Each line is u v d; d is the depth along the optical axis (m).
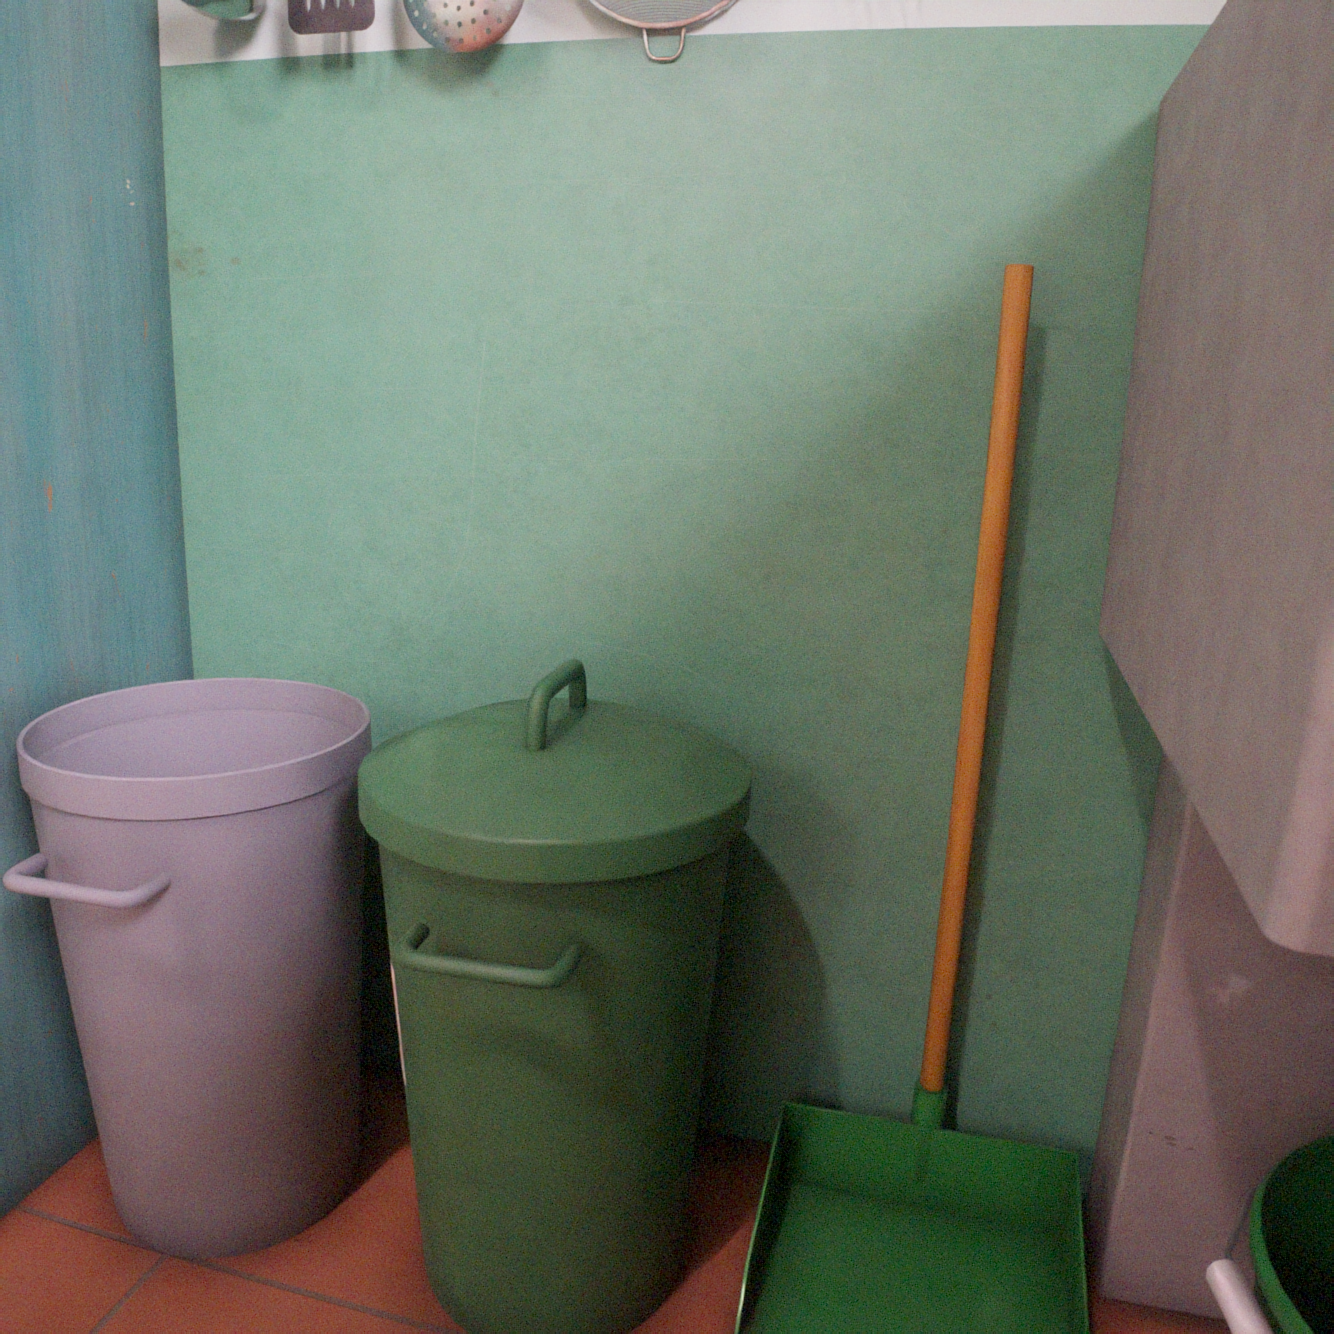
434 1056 0.734
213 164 0.944
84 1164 0.952
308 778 0.786
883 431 0.853
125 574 0.965
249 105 0.923
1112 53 0.753
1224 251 0.509
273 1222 0.866
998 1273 0.870
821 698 0.914
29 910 0.890
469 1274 0.777
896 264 0.822
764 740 0.936
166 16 0.926
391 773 0.724
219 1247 0.853
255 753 0.984
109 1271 0.836
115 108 0.891
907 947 0.945
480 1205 0.750
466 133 0.882
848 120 0.807
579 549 0.939
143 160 0.930
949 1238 0.907
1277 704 0.370
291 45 0.904
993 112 0.781
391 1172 0.966
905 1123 0.929
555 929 0.676
